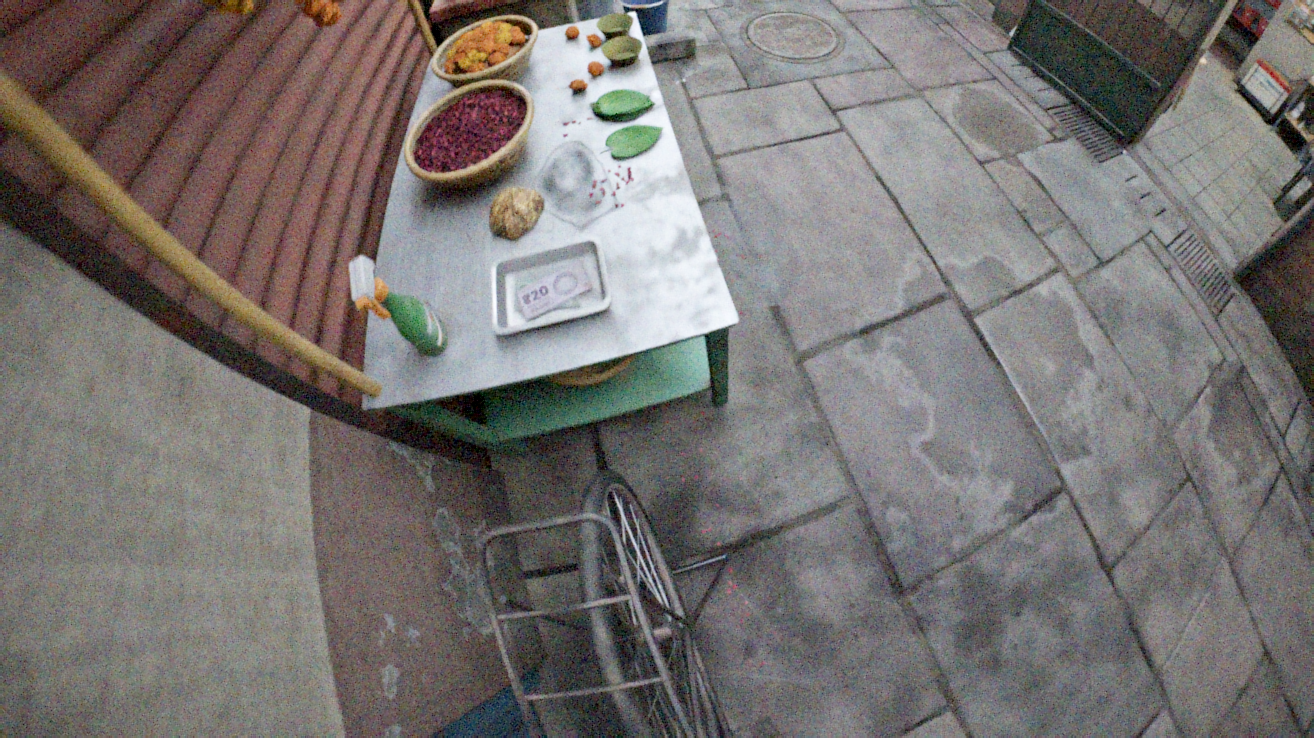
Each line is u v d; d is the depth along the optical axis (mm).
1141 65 1947
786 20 2637
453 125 820
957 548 927
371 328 590
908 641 760
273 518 247
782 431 1150
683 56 2266
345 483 414
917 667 705
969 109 2192
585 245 726
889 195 1763
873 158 1888
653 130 947
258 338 390
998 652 705
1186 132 2370
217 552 146
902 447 1129
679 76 2184
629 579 344
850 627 794
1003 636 736
